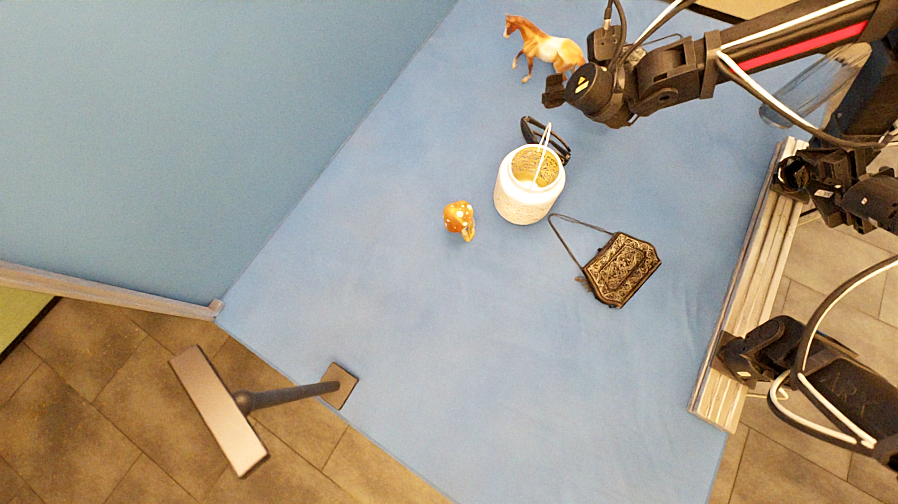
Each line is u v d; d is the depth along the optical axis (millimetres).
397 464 1205
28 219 373
